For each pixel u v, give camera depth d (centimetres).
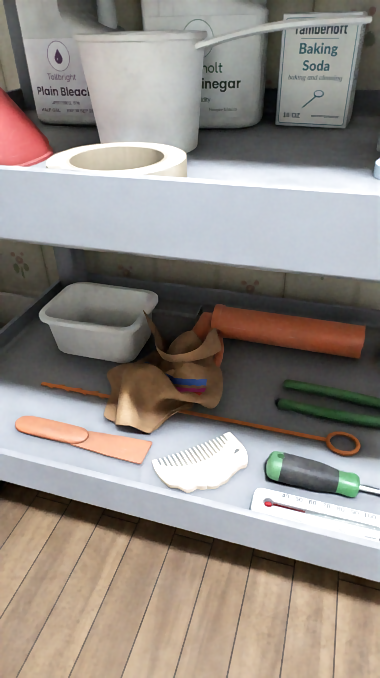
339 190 27.8
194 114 46.9
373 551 45.0
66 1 56.1
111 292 79.8
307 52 54.1
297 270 31.3
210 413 64.5
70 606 58.9
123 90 42.9
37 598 59.8
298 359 74.1
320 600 58.8
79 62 57.0
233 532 50.2
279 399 64.9
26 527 68.2
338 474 52.4
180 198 30.9
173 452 58.8
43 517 69.5
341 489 52.0
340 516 49.9
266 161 45.1
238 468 55.9
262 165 43.9
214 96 55.6
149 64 41.5
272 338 74.3
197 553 64.3
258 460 57.5
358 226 28.5
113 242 34.4
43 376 71.9
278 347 76.9
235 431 61.6
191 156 47.3
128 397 61.5
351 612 57.6
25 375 72.2
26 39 57.7
